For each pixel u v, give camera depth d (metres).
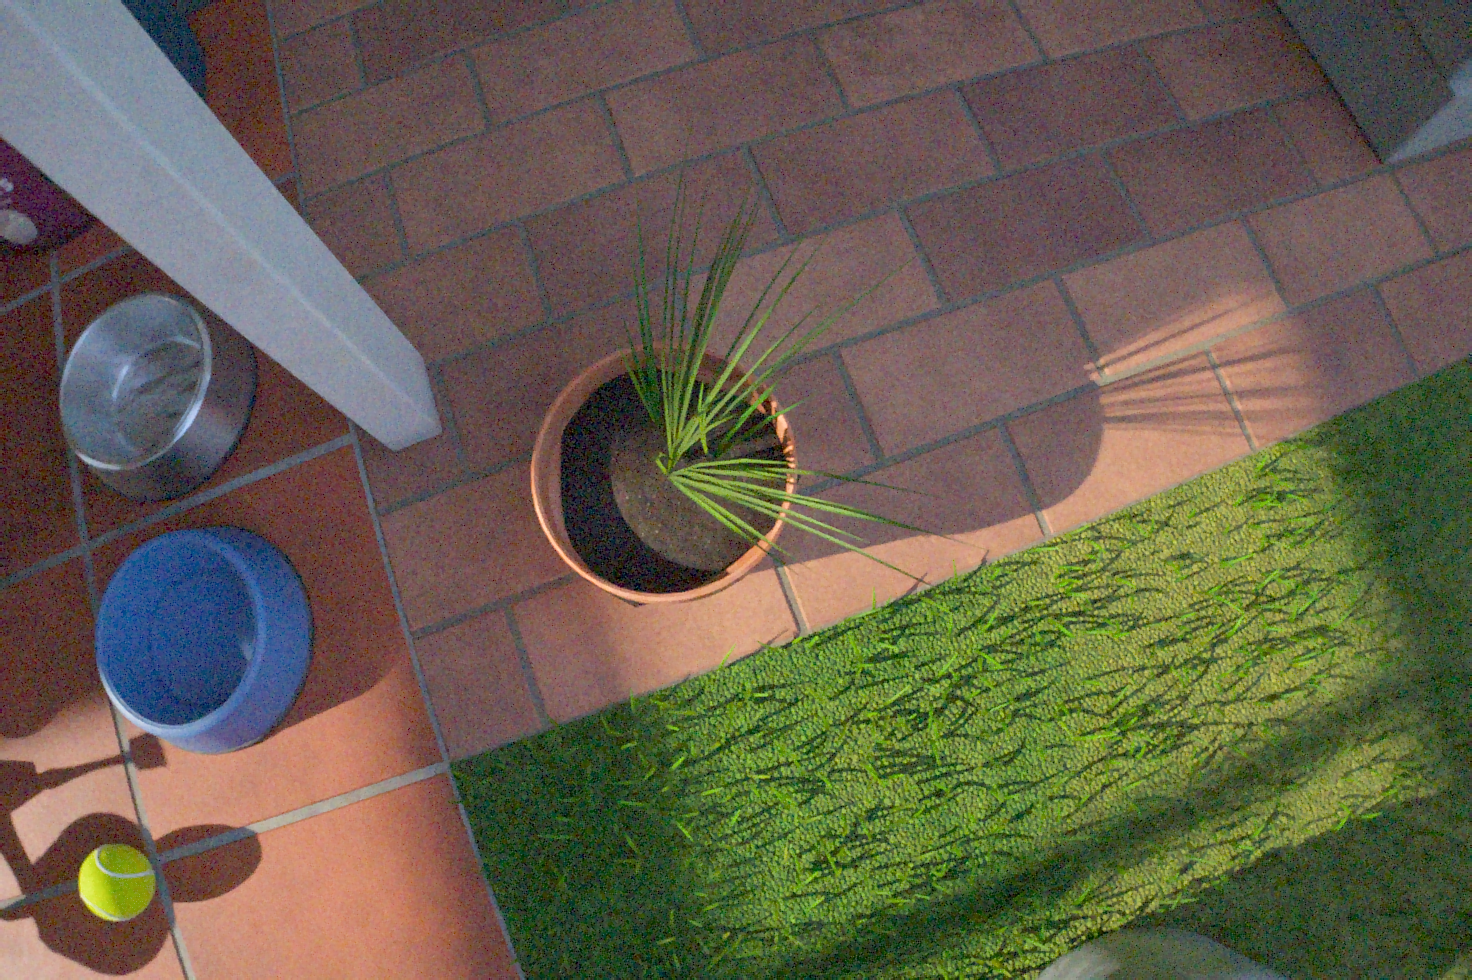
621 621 0.753
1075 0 0.903
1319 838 0.709
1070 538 0.753
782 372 0.801
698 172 0.847
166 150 0.367
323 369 0.600
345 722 0.731
